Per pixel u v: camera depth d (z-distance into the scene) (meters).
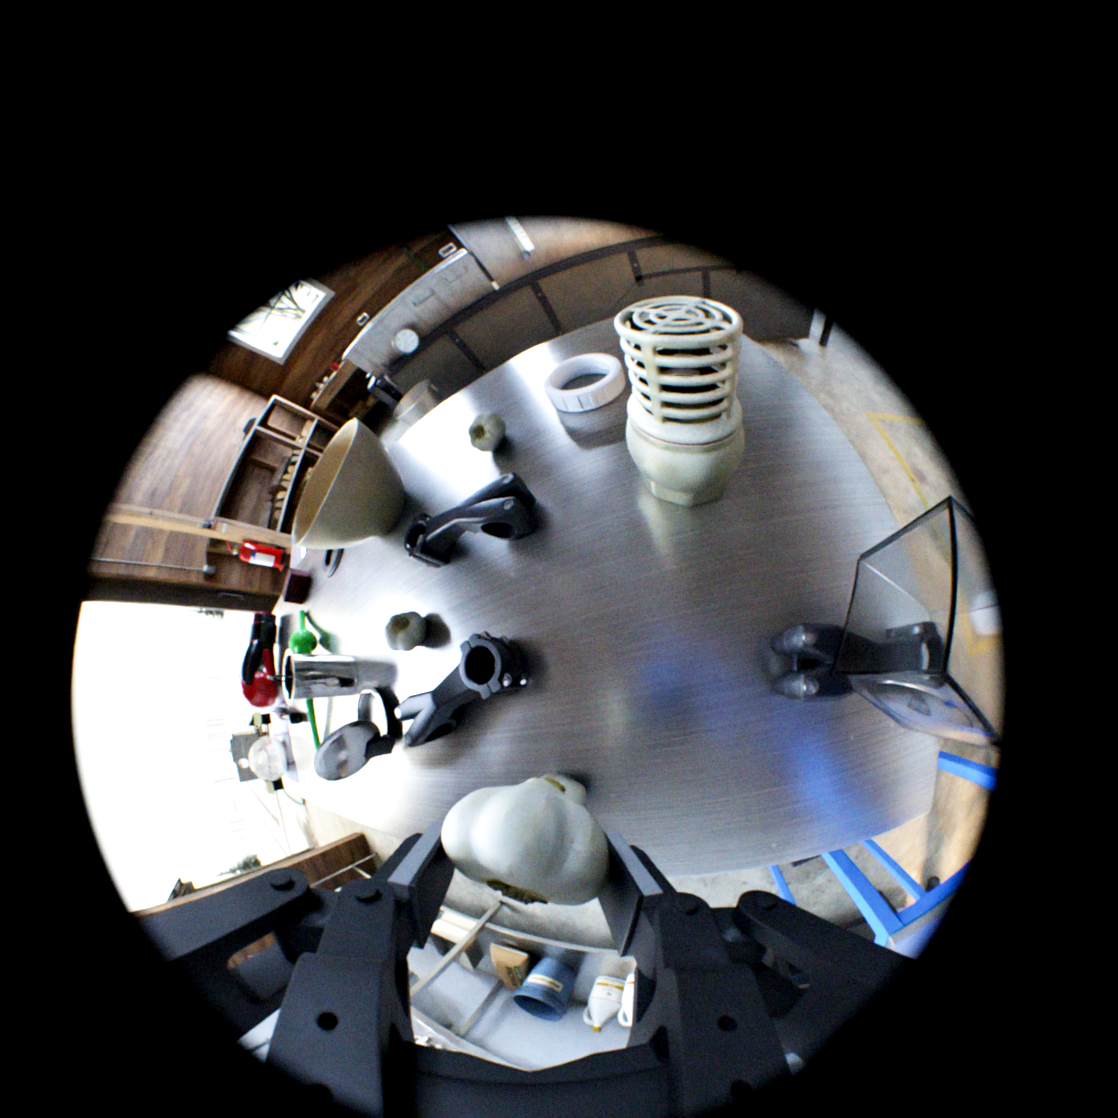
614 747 0.192
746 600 0.146
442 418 0.274
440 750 0.270
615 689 0.190
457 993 0.995
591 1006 0.664
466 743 0.253
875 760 0.098
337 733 0.216
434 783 0.278
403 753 0.301
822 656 0.097
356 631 0.348
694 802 0.165
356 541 0.272
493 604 0.234
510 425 0.222
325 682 0.301
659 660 0.176
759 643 0.144
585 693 0.200
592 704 0.198
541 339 0.668
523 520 0.192
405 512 0.297
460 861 0.057
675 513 0.163
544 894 0.053
